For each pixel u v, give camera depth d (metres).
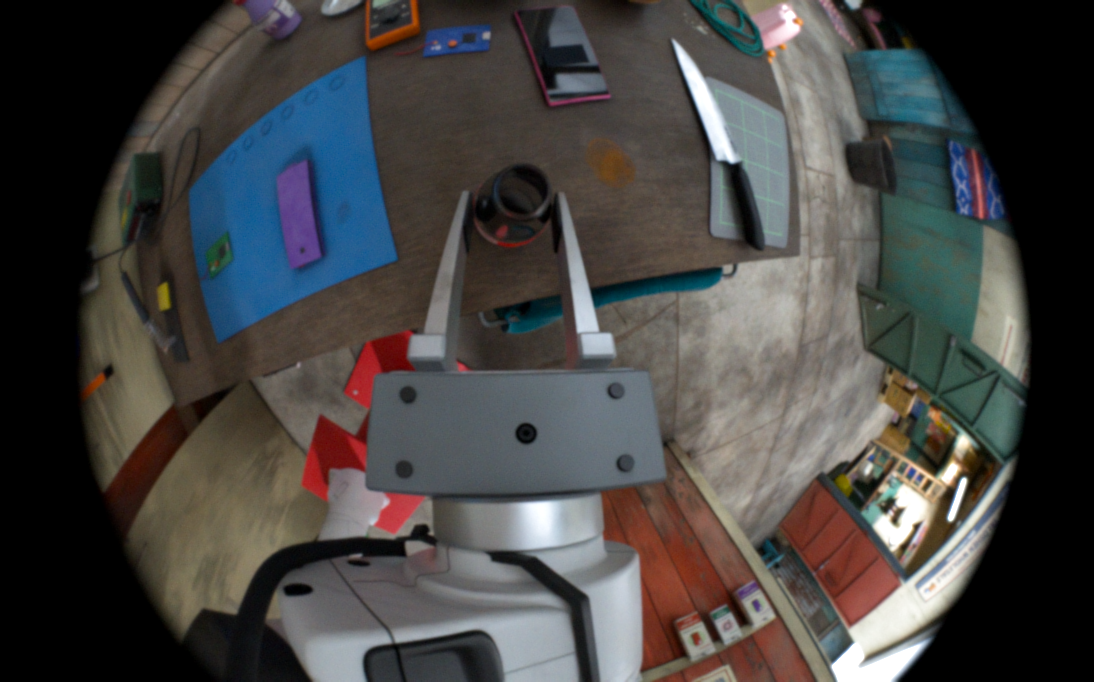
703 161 0.307
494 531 0.074
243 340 0.281
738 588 0.739
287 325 0.294
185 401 0.271
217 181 0.175
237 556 0.465
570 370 0.126
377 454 0.091
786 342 1.499
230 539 0.482
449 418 0.101
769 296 1.341
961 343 0.462
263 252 0.247
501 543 0.072
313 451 0.586
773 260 1.261
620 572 0.070
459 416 0.101
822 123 0.948
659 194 0.319
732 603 0.692
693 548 0.981
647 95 0.265
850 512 1.892
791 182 0.332
